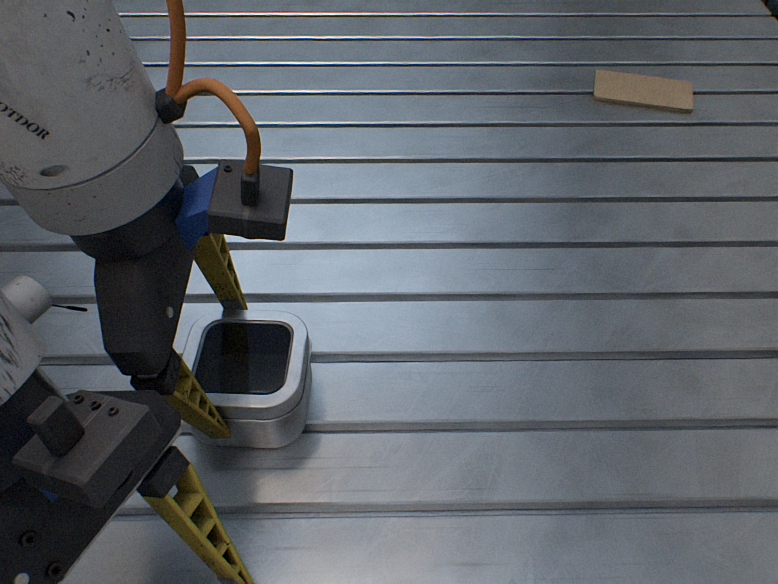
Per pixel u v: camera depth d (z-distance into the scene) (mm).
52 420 239
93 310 560
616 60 830
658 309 566
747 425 505
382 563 426
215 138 718
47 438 239
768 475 467
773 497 458
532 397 508
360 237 620
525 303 569
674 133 731
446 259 602
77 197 291
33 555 287
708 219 640
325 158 699
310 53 835
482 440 483
